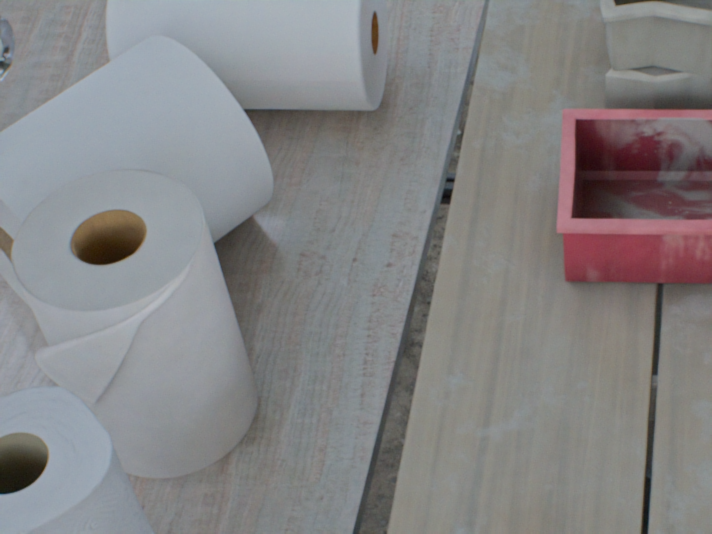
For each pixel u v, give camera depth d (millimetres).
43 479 859
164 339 1018
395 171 1333
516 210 1118
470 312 1056
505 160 1154
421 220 1291
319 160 1349
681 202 1104
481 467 969
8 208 1104
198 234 1017
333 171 1338
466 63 1422
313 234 1288
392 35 1457
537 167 1147
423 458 977
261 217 1306
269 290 1249
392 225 1289
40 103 1427
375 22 1364
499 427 989
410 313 1238
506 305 1058
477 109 1194
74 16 1511
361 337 1209
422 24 1465
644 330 1034
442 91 1399
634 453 968
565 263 1050
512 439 982
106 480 861
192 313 1024
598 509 942
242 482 1124
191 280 1008
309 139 1368
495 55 1236
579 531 932
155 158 1155
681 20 1071
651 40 1095
